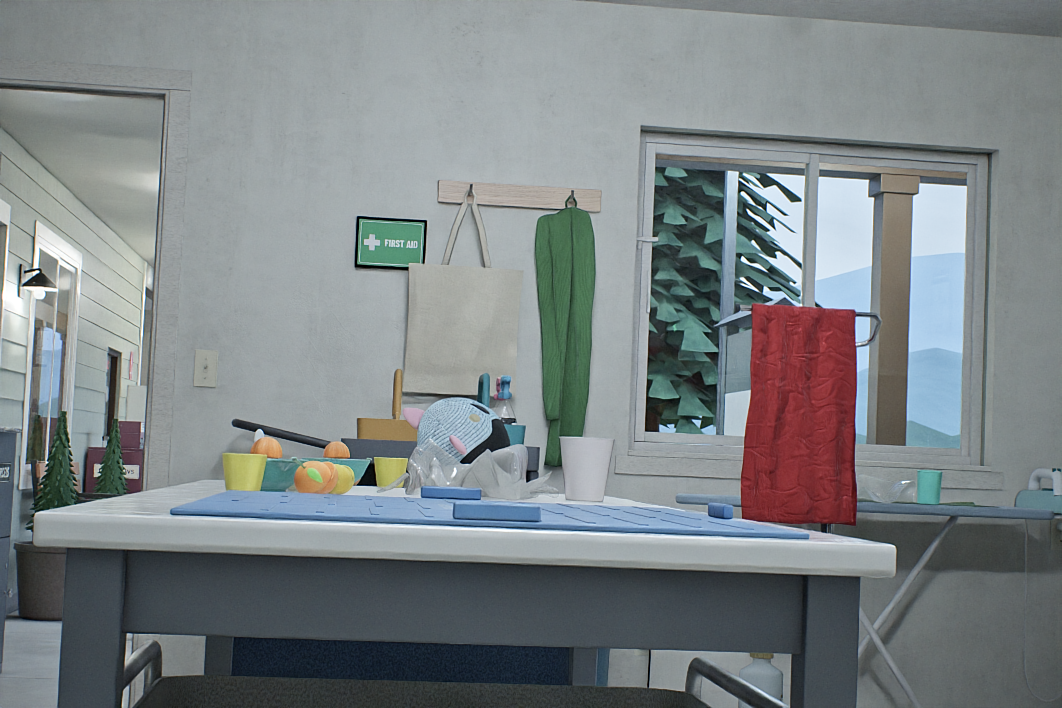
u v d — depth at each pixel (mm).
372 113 5096
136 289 13296
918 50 5311
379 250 5059
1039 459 5274
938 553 5218
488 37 5152
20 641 7635
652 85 5203
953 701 5194
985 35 5340
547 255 5086
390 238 5064
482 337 5025
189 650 4936
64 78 4989
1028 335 5295
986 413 5316
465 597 1448
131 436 11241
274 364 5015
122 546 1379
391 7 5123
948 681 5196
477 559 1412
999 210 5309
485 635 1448
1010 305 5294
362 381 5043
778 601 1480
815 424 4392
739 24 5247
